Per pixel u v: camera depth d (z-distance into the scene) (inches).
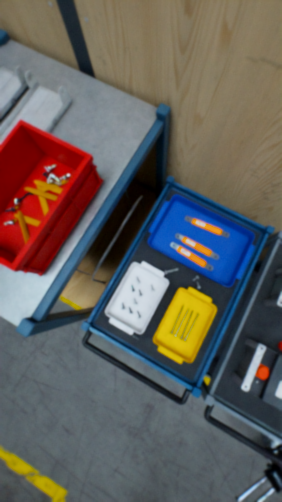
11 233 22.09
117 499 55.69
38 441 58.25
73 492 55.97
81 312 33.36
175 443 58.24
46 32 25.04
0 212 22.31
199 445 58.16
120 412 59.70
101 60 24.70
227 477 56.71
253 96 19.95
